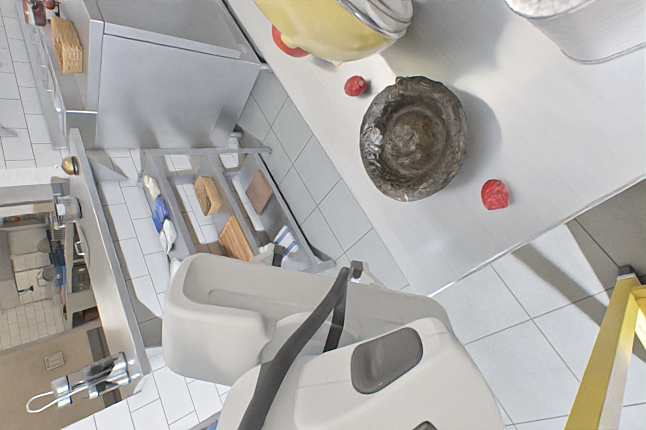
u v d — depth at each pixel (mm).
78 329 2205
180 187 1824
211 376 196
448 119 255
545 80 241
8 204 2425
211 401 1306
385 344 137
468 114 283
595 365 513
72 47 1335
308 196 1831
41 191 2596
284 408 128
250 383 146
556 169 243
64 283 3867
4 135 1494
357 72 363
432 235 324
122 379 1157
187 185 1857
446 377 122
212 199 1754
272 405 130
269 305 213
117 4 1347
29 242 3766
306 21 225
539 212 255
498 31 258
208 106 1829
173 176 1800
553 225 250
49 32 1664
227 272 229
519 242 268
